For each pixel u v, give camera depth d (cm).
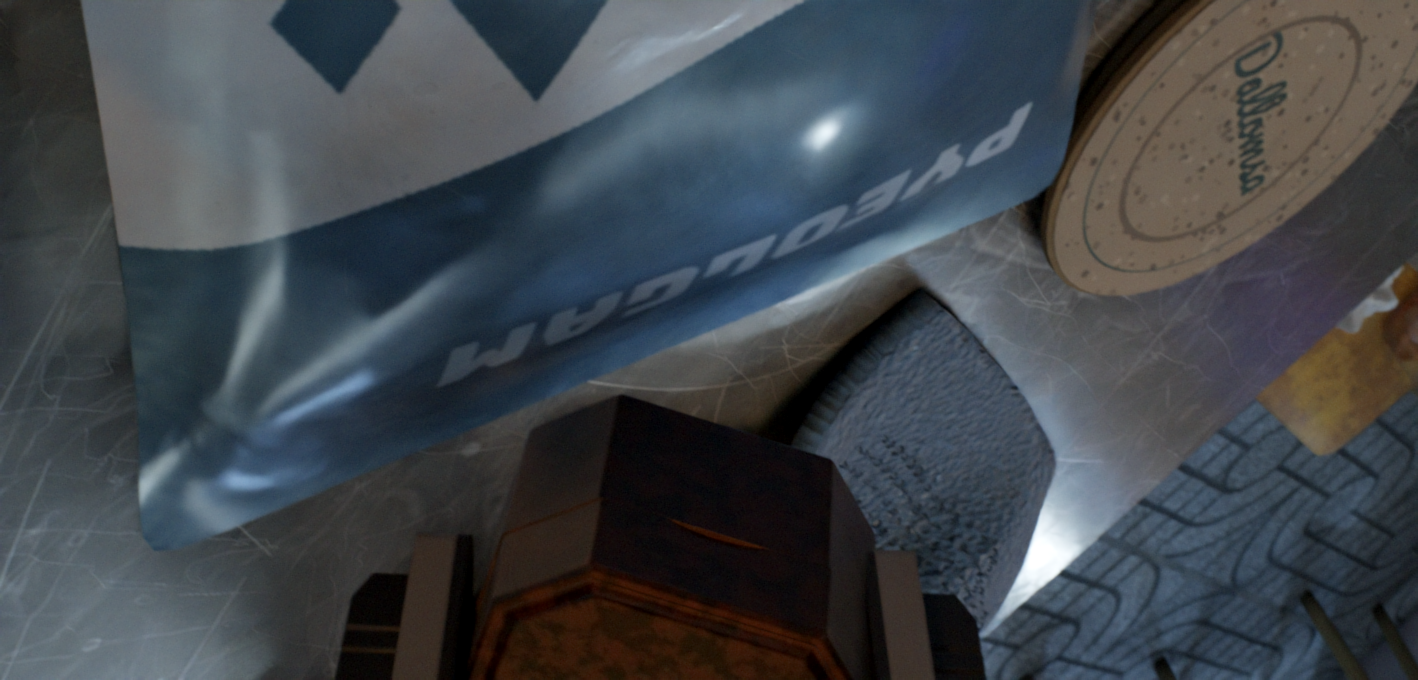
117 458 30.1
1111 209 38.6
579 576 23.7
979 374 41.3
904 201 31.2
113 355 28.5
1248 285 46.3
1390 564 356.6
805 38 24.9
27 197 25.5
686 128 25.1
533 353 28.9
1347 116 40.9
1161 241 40.6
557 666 24.2
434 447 34.2
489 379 29.3
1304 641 363.3
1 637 31.8
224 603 34.4
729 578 24.1
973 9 26.5
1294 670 374.1
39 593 31.5
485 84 22.6
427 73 22.2
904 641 25.1
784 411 39.5
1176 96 36.8
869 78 26.3
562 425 26.4
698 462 25.7
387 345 26.3
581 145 24.3
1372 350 125.6
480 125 23.2
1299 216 45.1
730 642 23.8
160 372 25.7
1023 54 28.9
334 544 34.8
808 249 30.9
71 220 26.2
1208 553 301.2
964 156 30.8
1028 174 33.4
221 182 22.8
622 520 24.3
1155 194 39.1
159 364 25.6
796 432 40.3
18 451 28.9
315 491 29.7
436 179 23.7
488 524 36.9
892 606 25.7
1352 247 47.8
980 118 29.8
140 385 25.9
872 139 27.8
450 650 24.5
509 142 23.6
